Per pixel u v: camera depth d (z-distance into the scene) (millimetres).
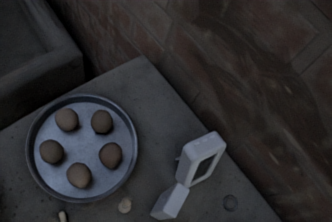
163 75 569
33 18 917
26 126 402
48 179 371
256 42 317
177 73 511
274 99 337
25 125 403
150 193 405
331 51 234
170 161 439
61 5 924
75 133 417
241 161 488
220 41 368
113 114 451
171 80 546
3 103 737
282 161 386
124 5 540
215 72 416
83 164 368
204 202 418
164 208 287
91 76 1090
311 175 351
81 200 354
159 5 441
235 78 381
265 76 333
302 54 269
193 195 420
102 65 884
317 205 364
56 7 1002
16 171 364
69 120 389
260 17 287
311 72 269
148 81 505
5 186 348
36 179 349
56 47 838
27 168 372
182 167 371
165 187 415
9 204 338
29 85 771
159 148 445
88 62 1016
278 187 434
